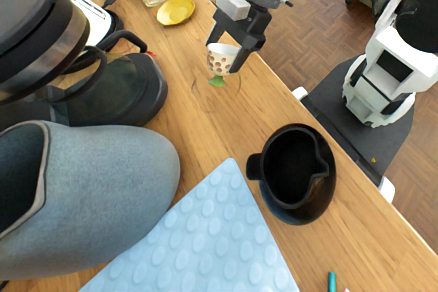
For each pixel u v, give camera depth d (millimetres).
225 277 276
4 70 214
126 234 237
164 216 317
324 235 299
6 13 227
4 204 215
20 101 321
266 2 349
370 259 283
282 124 394
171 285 274
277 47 1497
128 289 273
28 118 315
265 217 314
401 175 1011
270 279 274
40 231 167
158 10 568
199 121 403
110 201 215
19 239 154
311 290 269
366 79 618
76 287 278
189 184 342
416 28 417
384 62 599
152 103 395
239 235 301
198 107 420
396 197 961
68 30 262
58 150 182
